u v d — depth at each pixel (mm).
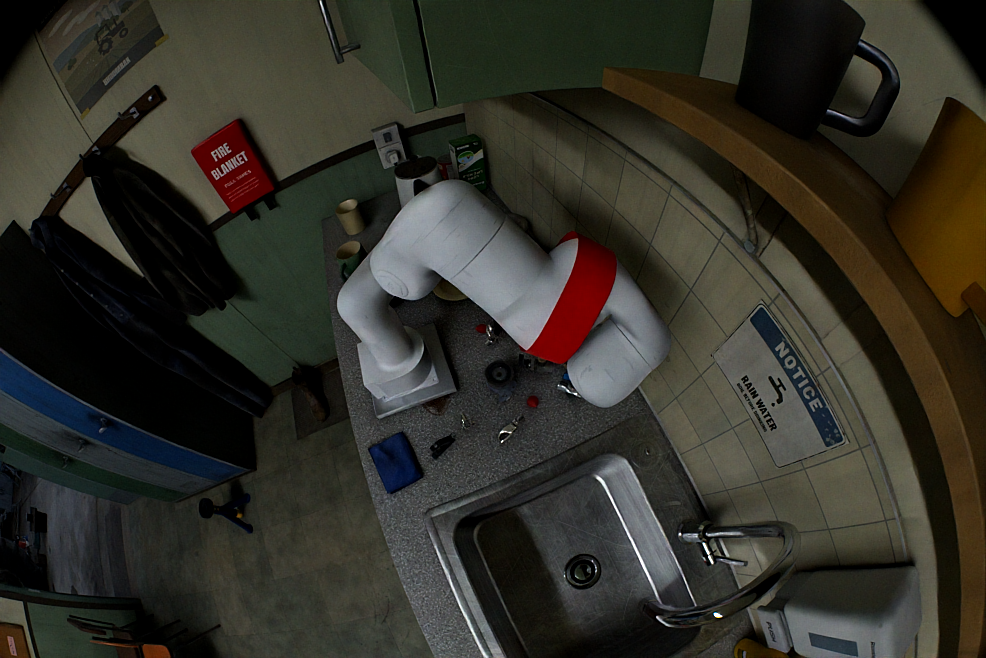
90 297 562
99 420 640
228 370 1305
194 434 1153
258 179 753
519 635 600
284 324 1374
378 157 929
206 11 229
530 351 308
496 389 674
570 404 663
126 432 775
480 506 588
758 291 290
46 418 428
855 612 125
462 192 227
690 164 304
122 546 1288
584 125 437
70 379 487
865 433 183
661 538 540
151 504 1469
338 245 953
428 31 139
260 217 897
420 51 152
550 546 692
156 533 1372
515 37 159
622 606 607
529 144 638
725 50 157
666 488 566
